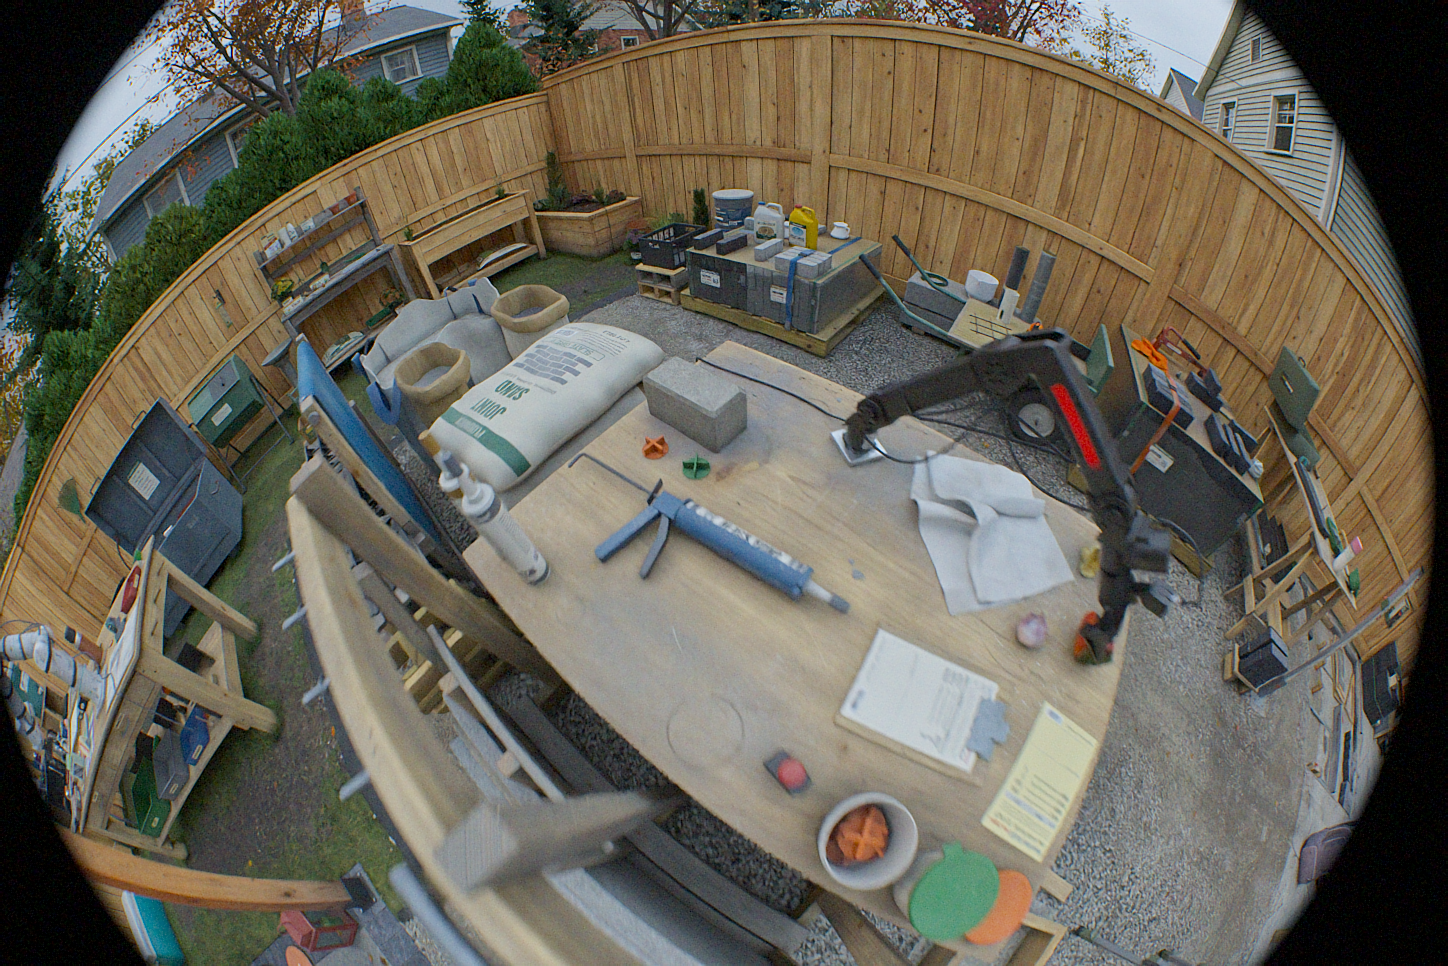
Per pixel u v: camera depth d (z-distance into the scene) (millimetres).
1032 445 472
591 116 2995
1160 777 690
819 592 581
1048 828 330
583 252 3594
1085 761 374
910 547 648
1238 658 731
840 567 639
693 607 619
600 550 666
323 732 1081
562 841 231
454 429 906
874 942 397
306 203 1919
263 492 2037
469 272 3306
